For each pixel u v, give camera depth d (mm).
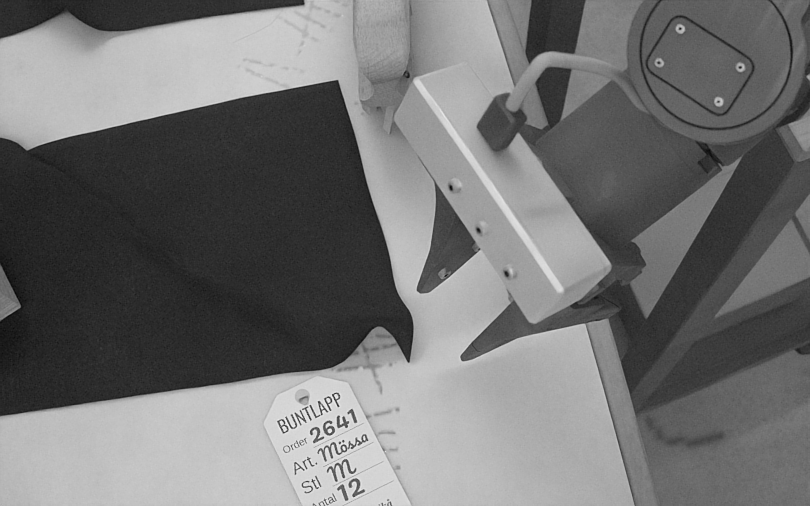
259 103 586
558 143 382
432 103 326
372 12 503
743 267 736
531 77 294
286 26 610
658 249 1208
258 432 508
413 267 540
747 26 283
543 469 492
